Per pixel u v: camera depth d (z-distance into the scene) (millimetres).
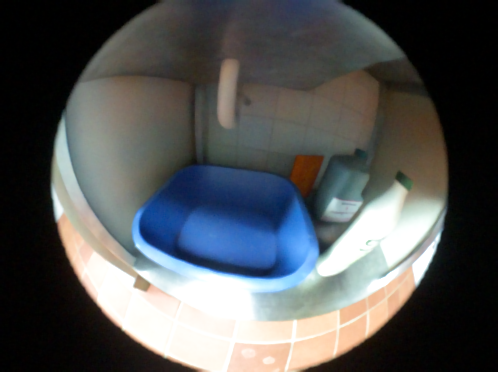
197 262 226
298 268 134
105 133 110
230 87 170
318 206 386
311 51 77
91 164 87
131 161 208
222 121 211
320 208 371
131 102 153
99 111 73
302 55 95
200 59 128
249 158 574
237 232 323
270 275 197
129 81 114
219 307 144
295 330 150
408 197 165
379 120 293
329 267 187
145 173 267
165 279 165
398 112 179
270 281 115
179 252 236
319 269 214
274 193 371
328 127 433
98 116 75
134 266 152
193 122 466
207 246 270
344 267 171
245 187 384
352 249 143
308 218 218
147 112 218
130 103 151
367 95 291
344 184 284
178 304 203
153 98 218
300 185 436
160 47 56
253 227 345
